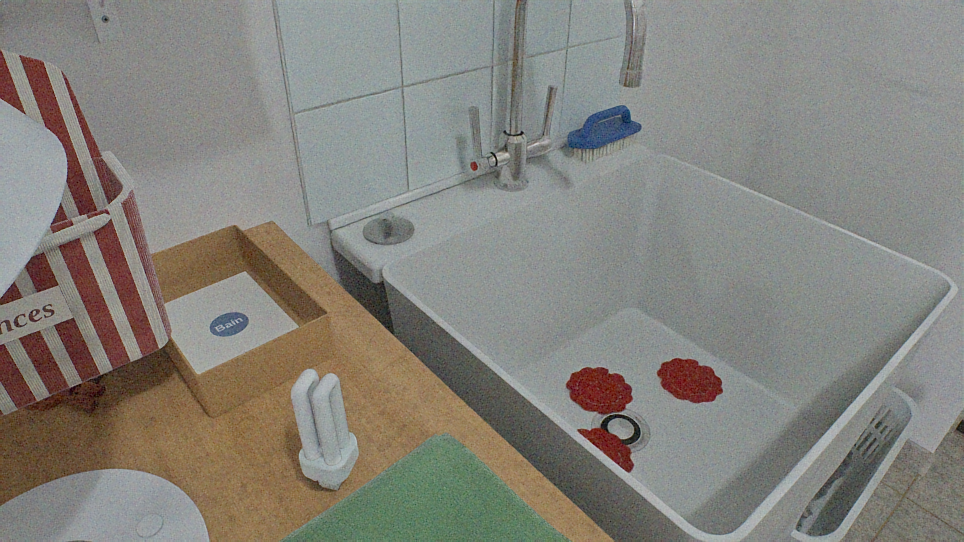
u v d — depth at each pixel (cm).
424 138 84.7
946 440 151.6
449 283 84.0
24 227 20.9
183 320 59.1
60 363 41.9
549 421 56.2
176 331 57.8
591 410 96.9
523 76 83.3
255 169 71.5
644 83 113.0
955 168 123.4
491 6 81.6
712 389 101.0
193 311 60.3
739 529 46.6
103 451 46.8
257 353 49.9
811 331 91.7
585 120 105.5
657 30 108.3
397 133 81.3
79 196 46.1
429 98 82.1
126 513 40.5
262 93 67.9
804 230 87.8
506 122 87.3
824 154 144.2
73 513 40.4
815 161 146.6
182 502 41.4
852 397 89.7
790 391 97.7
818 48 136.4
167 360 55.3
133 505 41.1
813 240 87.2
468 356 63.9
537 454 60.9
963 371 136.1
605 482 52.9
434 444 45.9
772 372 99.3
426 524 40.8
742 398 99.7
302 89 69.8
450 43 80.1
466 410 51.1
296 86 69.2
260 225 74.8
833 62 135.0
